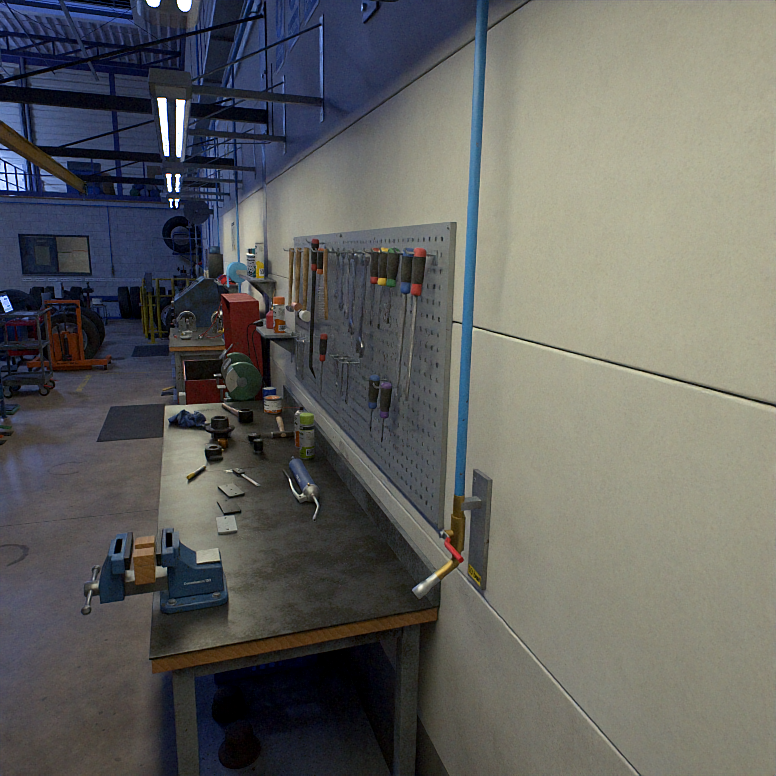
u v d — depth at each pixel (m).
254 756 1.986
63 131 21.188
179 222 13.996
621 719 0.940
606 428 0.938
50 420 6.460
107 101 3.656
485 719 1.391
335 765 1.976
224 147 7.130
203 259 13.891
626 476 0.901
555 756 1.122
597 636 0.986
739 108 0.691
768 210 0.664
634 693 0.909
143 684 2.579
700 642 0.785
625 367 0.901
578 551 1.022
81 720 2.377
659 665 0.857
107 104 3.660
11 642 2.835
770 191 0.660
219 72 6.375
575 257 0.988
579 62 0.953
